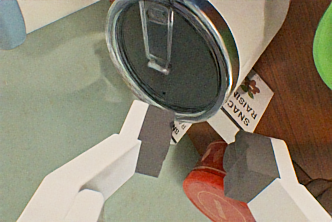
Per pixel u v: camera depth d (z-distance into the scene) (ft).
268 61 0.715
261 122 0.891
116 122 1.077
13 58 0.812
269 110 0.832
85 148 0.971
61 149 0.906
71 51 0.952
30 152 0.834
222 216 1.058
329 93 0.662
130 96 1.137
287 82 0.720
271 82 0.755
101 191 0.193
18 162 0.807
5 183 0.779
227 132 0.675
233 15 0.344
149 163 0.223
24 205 0.813
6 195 0.780
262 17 0.407
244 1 0.371
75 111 0.951
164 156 0.211
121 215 1.071
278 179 0.199
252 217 0.884
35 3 0.440
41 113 0.864
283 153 0.223
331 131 0.733
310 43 0.610
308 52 0.627
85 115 0.978
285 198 0.193
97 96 1.019
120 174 0.206
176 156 1.330
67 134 0.924
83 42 0.988
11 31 0.424
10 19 0.405
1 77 0.786
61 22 0.930
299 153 0.872
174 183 1.309
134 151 0.200
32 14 0.453
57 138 0.898
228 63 0.336
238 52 0.350
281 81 0.731
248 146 0.224
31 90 0.846
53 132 0.889
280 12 0.482
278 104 0.792
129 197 1.105
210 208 1.086
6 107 0.792
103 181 0.183
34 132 0.846
